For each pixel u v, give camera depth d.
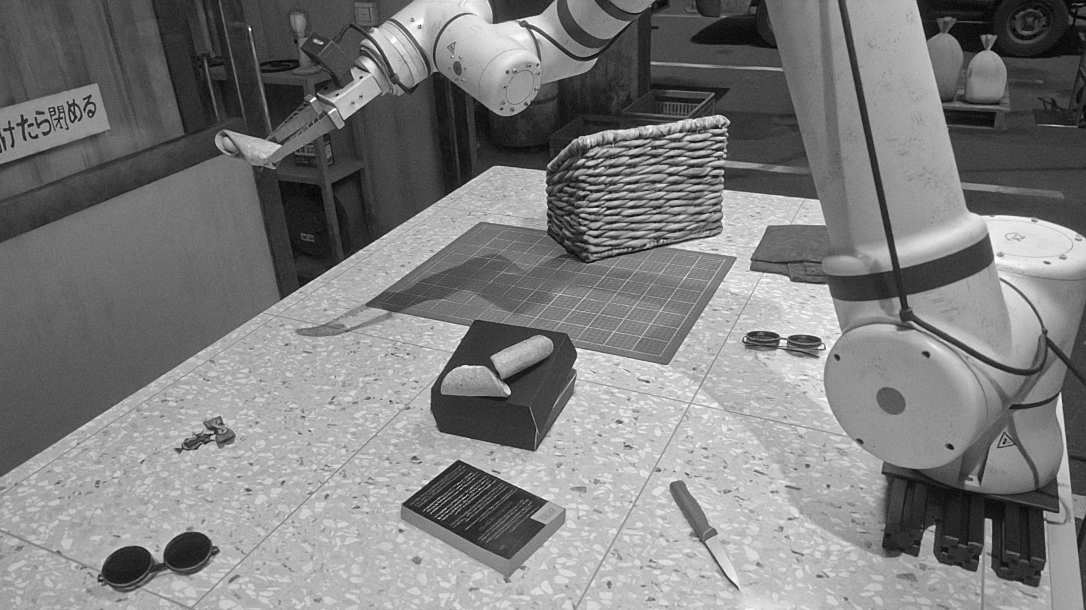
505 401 1.147
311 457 1.190
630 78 5.136
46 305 1.779
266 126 2.196
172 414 1.303
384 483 1.131
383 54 1.215
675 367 1.357
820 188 0.845
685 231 1.783
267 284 2.370
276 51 3.448
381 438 1.222
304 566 1.001
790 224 1.801
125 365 1.983
